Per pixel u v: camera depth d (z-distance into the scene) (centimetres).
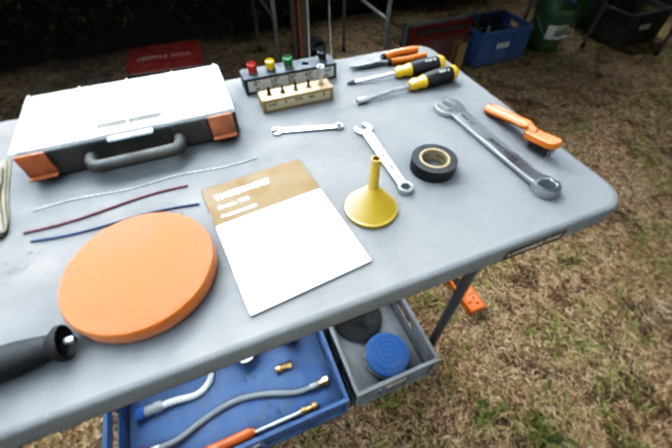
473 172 50.6
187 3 238.3
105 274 36.4
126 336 32.6
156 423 95.1
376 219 43.2
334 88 66.1
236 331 35.1
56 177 49.9
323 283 38.5
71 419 31.3
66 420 31.1
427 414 98.3
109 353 33.7
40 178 47.4
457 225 44.1
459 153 53.5
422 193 47.8
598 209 46.0
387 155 52.2
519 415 98.3
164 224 40.9
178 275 36.4
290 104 61.0
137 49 215.6
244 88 64.7
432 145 51.6
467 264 40.9
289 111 61.0
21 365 30.8
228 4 247.9
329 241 42.0
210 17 249.4
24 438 30.5
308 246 41.5
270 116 60.0
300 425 89.4
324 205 45.8
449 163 49.0
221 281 38.8
